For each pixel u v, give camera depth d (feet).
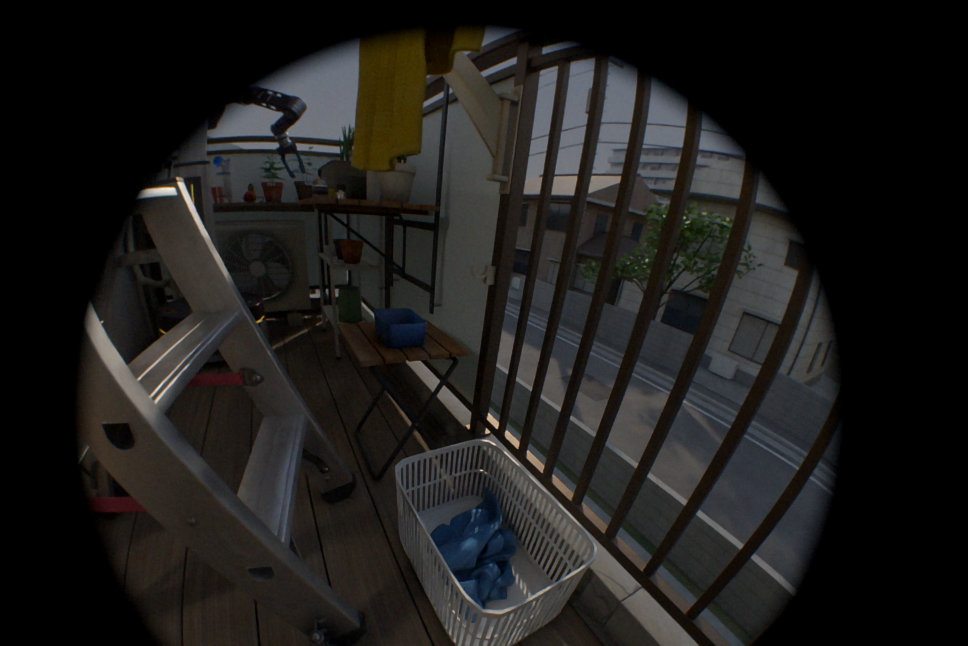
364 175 4.593
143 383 1.114
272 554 1.371
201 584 2.128
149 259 1.730
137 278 4.962
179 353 1.362
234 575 1.377
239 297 1.971
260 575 1.448
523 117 2.142
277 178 5.954
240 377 2.159
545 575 2.493
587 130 1.739
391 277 4.860
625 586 2.137
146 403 0.958
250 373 2.173
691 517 1.634
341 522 2.789
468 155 2.855
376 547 2.617
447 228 3.426
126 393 0.882
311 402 4.394
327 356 5.738
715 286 1.356
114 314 4.233
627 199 1.664
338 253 5.457
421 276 4.219
